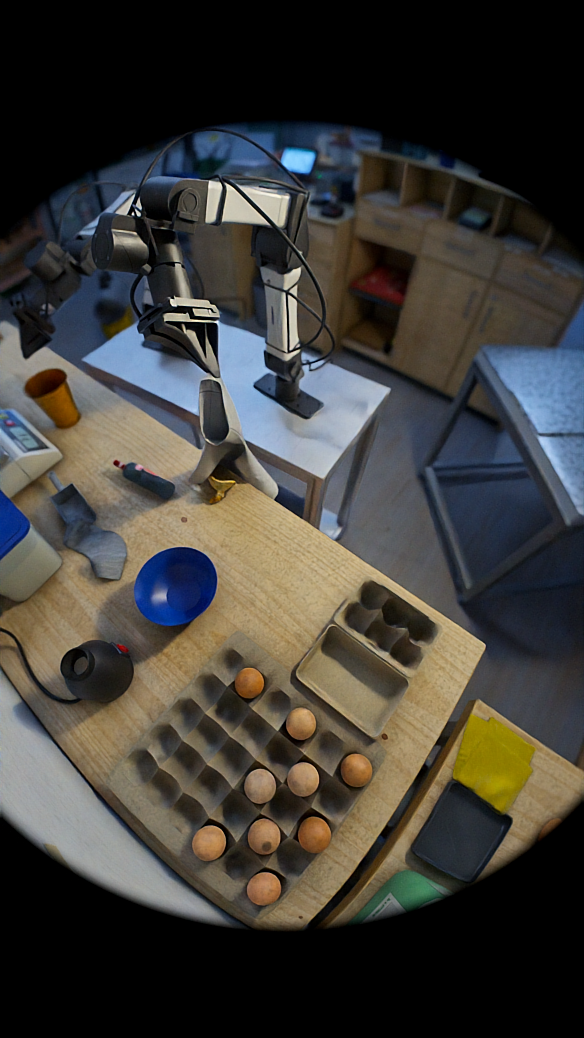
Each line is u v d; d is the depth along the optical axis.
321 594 0.635
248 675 0.511
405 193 1.483
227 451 0.762
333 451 0.844
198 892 0.414
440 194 1.592
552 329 1.489
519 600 1.551
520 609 1.530
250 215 0.489
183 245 2.608
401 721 0.531
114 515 0.714
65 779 0.443
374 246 1.996
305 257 0.607
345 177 1.772
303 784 0.440
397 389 2.255
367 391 0.953
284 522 0.709
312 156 1.810
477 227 1.396
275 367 0.817
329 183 1.814
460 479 1.893
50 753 0.471
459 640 0.594
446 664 0.574
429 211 1.523
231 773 0.481
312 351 2.440
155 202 0.392
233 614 0.615
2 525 0.538
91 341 2.539
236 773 0.481
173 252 0.436
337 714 0.516
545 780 0.515
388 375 2.325
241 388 0.954
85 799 0.438
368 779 0.448
